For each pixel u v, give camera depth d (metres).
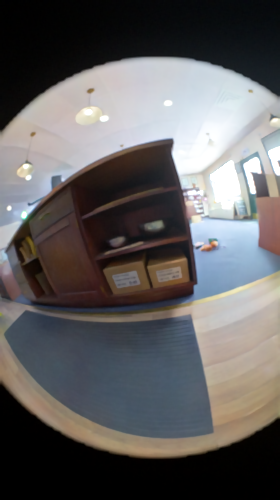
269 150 1.048
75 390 0.172
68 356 0.357
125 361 0.370
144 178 0.808
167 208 1.044
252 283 0.618
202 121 1.277
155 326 0.555
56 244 0.587
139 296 0.755
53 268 0.653
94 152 1.900
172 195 0.652
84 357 0.373
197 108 0.847
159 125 1.484
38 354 0.285
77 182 0.478
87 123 0.513
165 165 0.607
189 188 5.848
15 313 0.679
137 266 0.661
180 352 0.378
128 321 0.627
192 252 0.599
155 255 0.827
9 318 0.532
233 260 0.993
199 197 6.048
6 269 1.068
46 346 0.376
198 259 1.229
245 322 0.401
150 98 0.612
